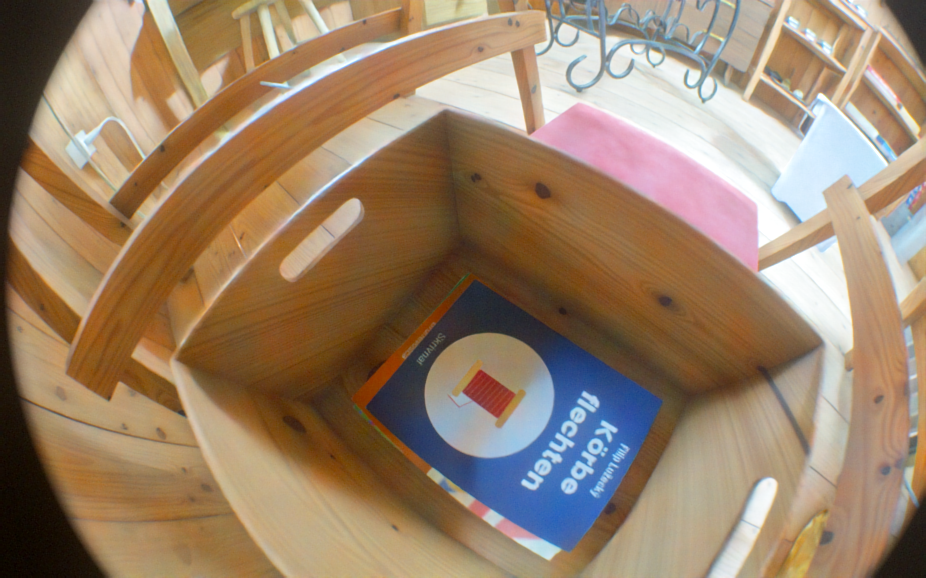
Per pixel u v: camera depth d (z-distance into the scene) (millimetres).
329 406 299
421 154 241
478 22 282
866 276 122
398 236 283
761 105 994
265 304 178
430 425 255
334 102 216
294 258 416
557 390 272
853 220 157
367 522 161
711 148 606
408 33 482
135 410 143
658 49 1211
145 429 143
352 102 230
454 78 741
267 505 97
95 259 162
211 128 296
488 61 828
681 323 232
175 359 115
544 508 213
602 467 231
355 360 330
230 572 102
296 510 114
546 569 206
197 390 119
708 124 689
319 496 148
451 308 316
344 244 225
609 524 230
